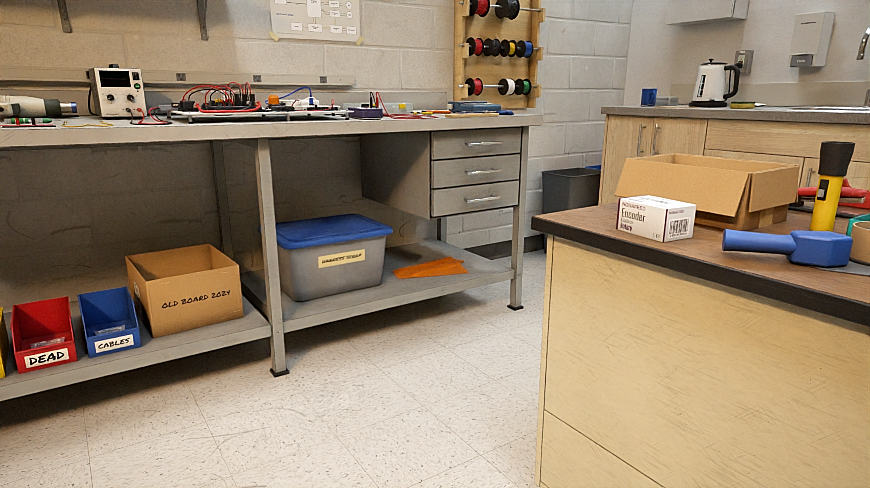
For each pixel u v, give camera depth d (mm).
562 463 1270
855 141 2254
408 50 2828
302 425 1752
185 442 1673
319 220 2457
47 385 1663
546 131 3471
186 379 2030
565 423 1242
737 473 922
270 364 2136
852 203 1275
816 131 2359
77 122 1737
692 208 1000
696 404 964
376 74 2761
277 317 1999
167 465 1574
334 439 1682
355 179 2822
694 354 953
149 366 2125
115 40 2147
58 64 2071
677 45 3424
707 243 980
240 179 2510
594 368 1146
